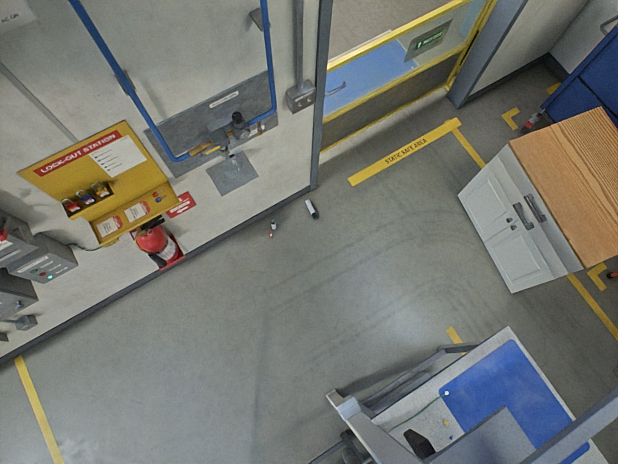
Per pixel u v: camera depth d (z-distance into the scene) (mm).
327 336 2740
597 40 2937
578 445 809
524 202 2363
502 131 3215
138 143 1564
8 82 1084
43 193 1521
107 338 2714
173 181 1936
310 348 2715
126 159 1604
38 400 2596
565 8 2734
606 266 2909
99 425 2560
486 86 3216
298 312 2783
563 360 2716
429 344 2734
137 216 1845
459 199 3041
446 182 3080
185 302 2791
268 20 1280
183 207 2191
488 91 3320
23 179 1407
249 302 2797
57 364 2661
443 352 2566
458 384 1811
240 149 2019
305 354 2704
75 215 1611
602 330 2777
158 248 2106
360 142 3167
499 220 2669
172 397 2614
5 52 1014
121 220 1839
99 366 2662
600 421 823
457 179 3088
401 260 2899
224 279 2841
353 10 3540
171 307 2780
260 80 1640
